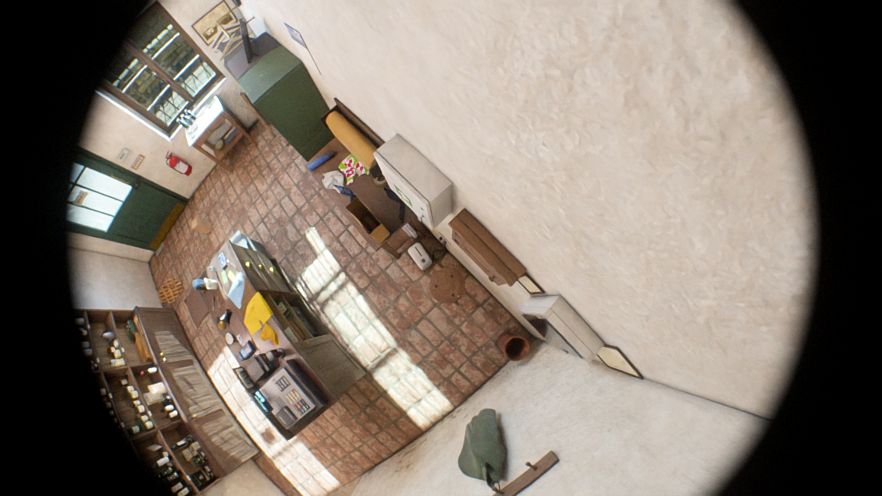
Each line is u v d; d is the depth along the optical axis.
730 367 0.354
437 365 2.540
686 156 0.248
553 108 0.402
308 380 1.628
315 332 2.451
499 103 0.504
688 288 0.385
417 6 0.411
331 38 0.828
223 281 1.813
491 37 0.368
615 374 1.067
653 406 0.691
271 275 2.268
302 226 2.858
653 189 0.339
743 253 0.232
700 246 0.309
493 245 1.197
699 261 0.327
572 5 0.222
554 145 0.474
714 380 0.429
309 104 1.833
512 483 0.881
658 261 0.429
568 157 0.467
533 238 0.883
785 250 0.167
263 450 2.256
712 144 0.202
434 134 0.879
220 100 2.450
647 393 0.775
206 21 1.552
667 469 0.429
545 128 0.458
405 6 0.431
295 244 2.819
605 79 0.277
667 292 0.454
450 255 2.770
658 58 0.192
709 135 0.199
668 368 0.632
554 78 0.348
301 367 1.678
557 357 1.774
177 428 1.604
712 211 0.255
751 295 0.244
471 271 2.616
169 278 2.739
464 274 2.725
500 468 1.006
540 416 1.288
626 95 0.269
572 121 0.390
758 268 0.216
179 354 2.184
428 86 0.655
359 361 2.551
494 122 0.571
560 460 0.842
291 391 1.495
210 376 2.454
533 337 2.549
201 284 1.796
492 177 0.795
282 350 1.689
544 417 1.248
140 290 2.339
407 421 2.408
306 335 2.167
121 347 1.474
